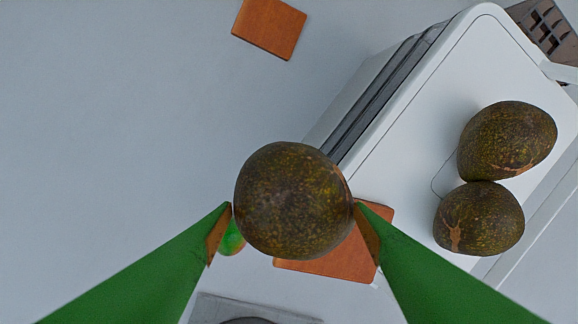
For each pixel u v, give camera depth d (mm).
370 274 336
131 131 548
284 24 553
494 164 290
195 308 600
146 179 564
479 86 342
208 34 547
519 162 280
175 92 551
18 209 534
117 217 564
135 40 528
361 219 164
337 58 593
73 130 531
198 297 598
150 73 539
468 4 624
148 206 571
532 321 81
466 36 331
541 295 767
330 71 594
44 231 546
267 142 593
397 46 466
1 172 521
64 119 526
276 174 160
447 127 343
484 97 345
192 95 557
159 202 574
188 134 565
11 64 501
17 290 552
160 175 567
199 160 575
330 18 580
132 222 570
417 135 338
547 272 760
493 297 91
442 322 82
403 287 105
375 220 153
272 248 167
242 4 537
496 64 342
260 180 161
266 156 167
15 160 522
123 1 516
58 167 535
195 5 536
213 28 547
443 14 618
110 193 556
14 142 518
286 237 160
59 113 524
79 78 521
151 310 87
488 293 93
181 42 541
